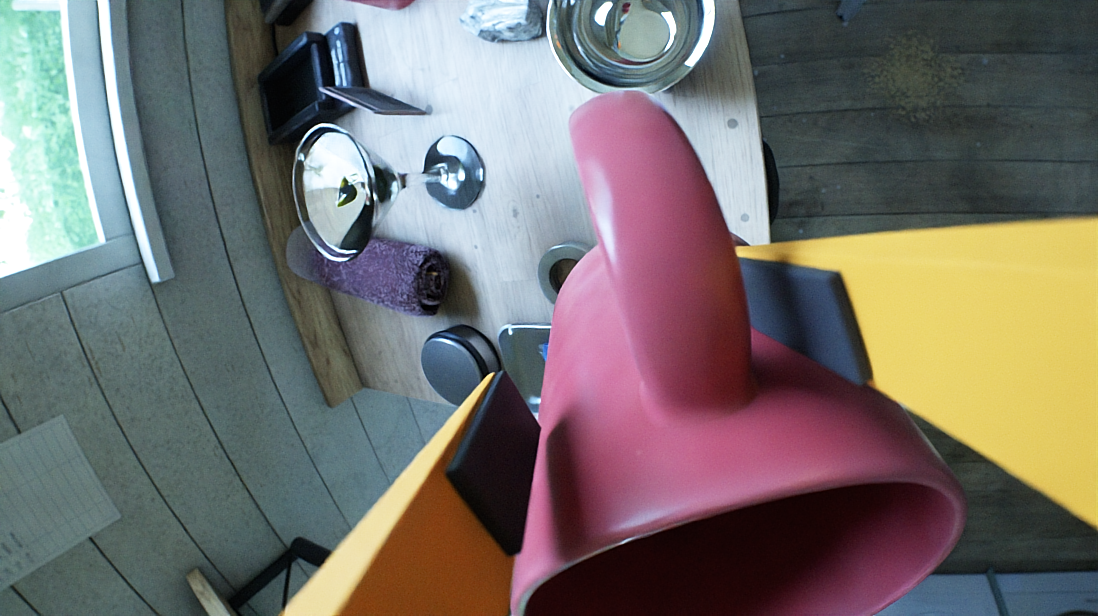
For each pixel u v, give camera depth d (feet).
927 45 2.181
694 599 0.285
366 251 1.419
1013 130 2.025
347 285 1.485
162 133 1.203
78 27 0.807
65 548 0.792
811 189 3.160
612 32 0.927
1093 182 1.720
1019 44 1.736
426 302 1.411
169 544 1.162
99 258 1.035
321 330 1.905
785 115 3.038
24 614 0.599
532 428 0.217
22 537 0.669
